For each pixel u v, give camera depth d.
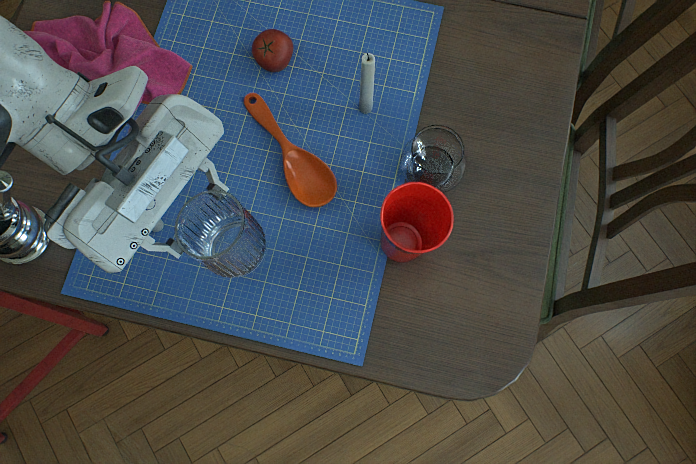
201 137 0.685
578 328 1.662
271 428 1.596
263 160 0.982
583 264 1.708
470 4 1.060
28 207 0.904
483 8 1.058
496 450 1.581
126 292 0.927
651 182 1.014
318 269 0.936
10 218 0.862
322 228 0.953
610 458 1.576
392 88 1.015
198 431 1.594
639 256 1.714
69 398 1.617
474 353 0.905
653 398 1.614
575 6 1.059
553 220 0.958
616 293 0.989
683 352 1.645
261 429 1.596
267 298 0.924
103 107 0.578
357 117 1.002
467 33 1.045
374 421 1.600
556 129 0.999
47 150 0.598
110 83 0.603
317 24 1.047
